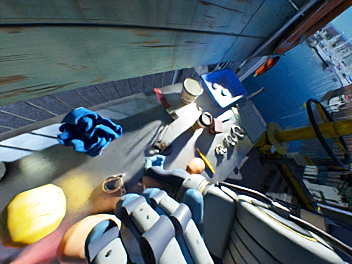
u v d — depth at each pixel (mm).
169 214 55
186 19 253
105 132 292
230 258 78
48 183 239
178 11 227
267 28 494
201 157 424
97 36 190
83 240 182
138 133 355
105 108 338
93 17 165
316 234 65
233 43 466
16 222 157
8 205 163
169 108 413
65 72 213
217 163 446
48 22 147
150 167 152
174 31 265
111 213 268
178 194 118
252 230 72
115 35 204
